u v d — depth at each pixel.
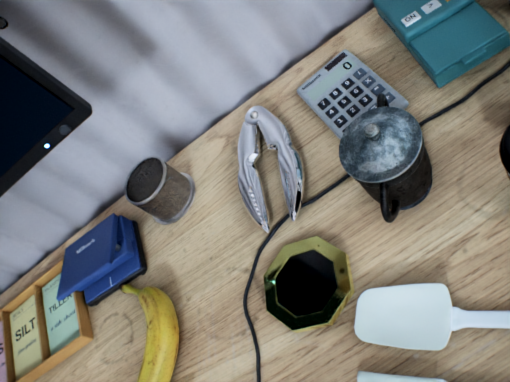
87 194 0.739
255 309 0.519
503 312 0.382
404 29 0.533
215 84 0.665
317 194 0.542
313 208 0.537
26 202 0.693
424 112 0.516
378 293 0.441
